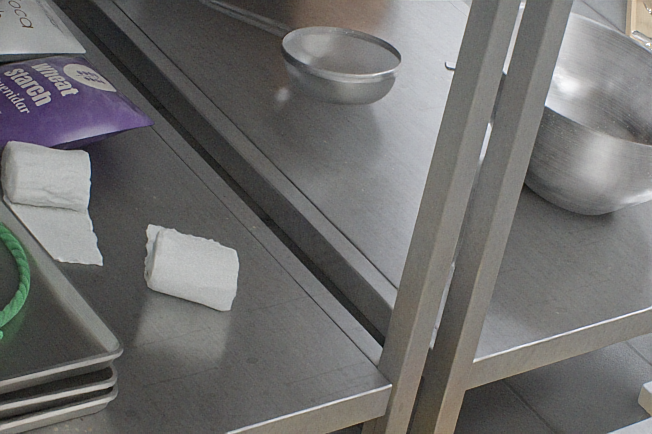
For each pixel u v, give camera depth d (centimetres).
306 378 195.9
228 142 234.4
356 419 198.3
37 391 175.5
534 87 193.7
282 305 206.3
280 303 206.5
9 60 228.9
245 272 209.5
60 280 185.3
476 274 201.8
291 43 256.2
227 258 199.1
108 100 221.1
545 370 261.4
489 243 200.4
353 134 247.1
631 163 237.4
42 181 203.6
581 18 265.5
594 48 266.0
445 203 191.7
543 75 193.9
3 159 206.2
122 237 207.0
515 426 247.0
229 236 214.8
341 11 280.1
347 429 233.8
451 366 206.2
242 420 186.1
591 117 265.5
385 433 202.4
